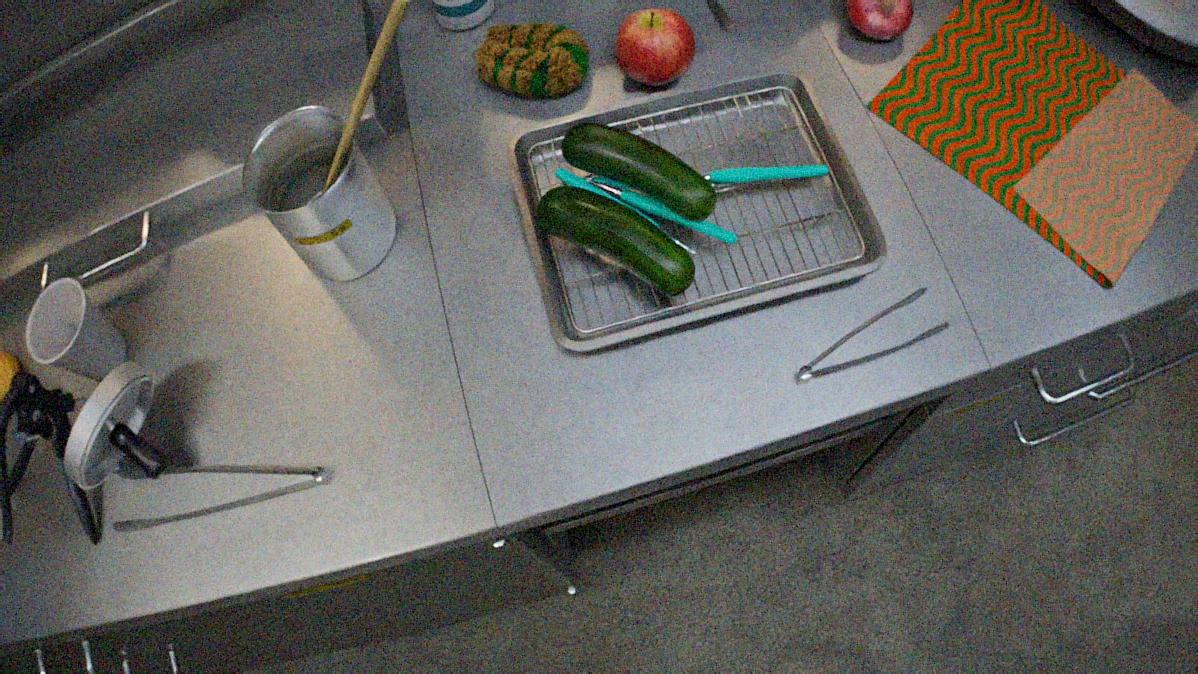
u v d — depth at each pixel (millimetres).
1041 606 1373
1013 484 1457
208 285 742
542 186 766
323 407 695
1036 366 826
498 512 662
